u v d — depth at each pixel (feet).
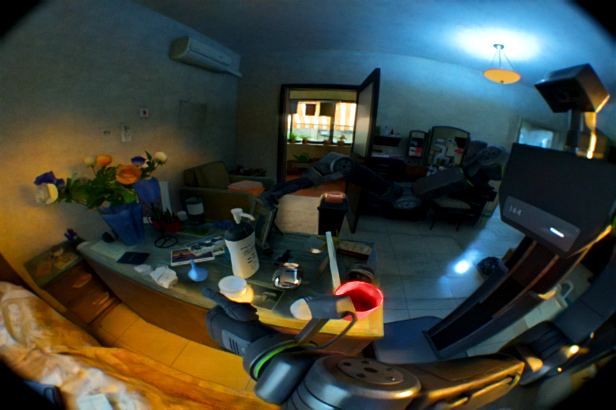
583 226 0.499
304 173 1.638
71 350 0.716
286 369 0.265
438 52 5.174
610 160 2.714
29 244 1.718
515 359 0.244
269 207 1.597
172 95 4.929
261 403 1.394
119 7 1.418
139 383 0.912
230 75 7.369
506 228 7.470
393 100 7.398
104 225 3.699
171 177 5.981
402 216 8.839
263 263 2.082
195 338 2.233
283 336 0.408
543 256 1.038
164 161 2.451
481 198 6.721
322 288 1.738
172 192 6.141
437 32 3.666
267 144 9.342
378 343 2.205
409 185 2.023
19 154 1.441
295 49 6.792
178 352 2.178
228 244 1.569
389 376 0.211
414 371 0.273
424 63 6.236
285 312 1.420
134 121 4.018
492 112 6.508
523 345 0.300
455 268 4.946
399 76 6.810
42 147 1.901
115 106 3.281
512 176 1.052
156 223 2.446
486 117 6.708
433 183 1.754
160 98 4.541
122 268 1.628
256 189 7.010
